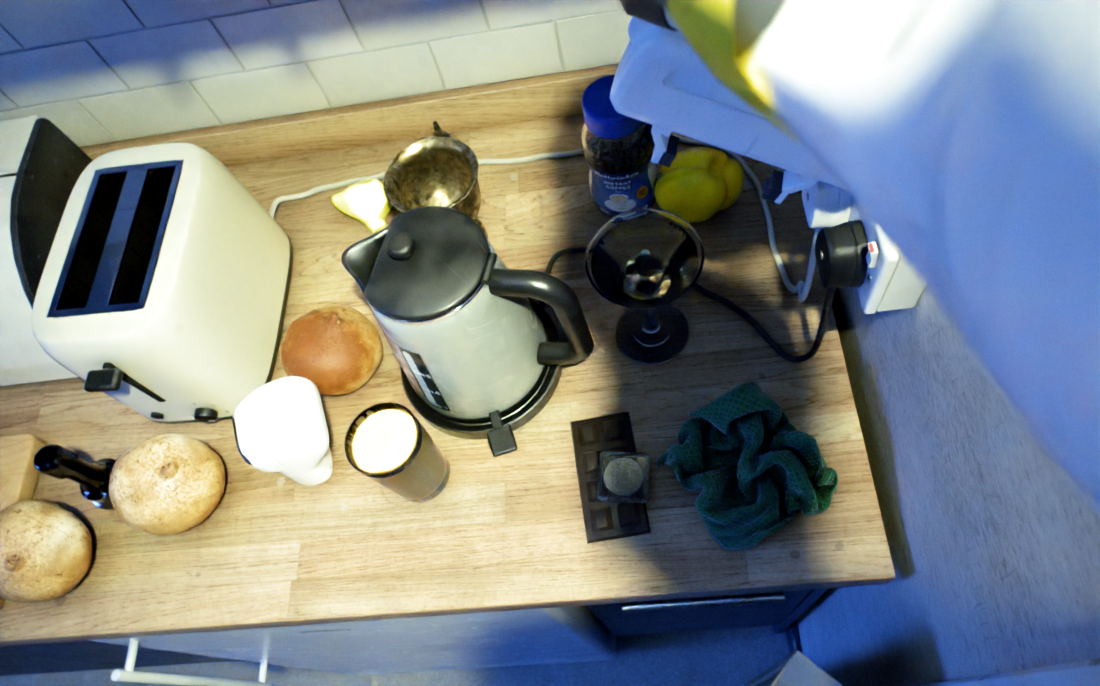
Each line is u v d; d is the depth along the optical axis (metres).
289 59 0.901
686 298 0.843
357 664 1.310
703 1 0.160
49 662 1.372
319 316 0.810
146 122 0.982
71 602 0.798
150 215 0.791
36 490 0.865
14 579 0.739
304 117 0.977
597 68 0.935
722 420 0.726
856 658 0.970
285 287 0.916
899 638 0.765
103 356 0.721
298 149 1.022
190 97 0.947
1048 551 0.440
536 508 0.765
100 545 0.822
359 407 0.847
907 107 0.118
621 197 0.859
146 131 0.996
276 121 0.982
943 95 0.107
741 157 0.909
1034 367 0.086
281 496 0.814
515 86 0.943
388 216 0.961
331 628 0.860
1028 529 0.462
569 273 0.881
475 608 0.737
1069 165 0.075
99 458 0.871
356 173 1.002
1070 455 0.087
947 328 0.553
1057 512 0.425
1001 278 0.090
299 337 0.798
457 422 0.804
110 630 0.778
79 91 0.930
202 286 0.756
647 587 0.715
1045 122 0.080
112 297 0.727
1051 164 0.078
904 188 0.123
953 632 0.610
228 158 1.031
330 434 0.838
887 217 0.137
